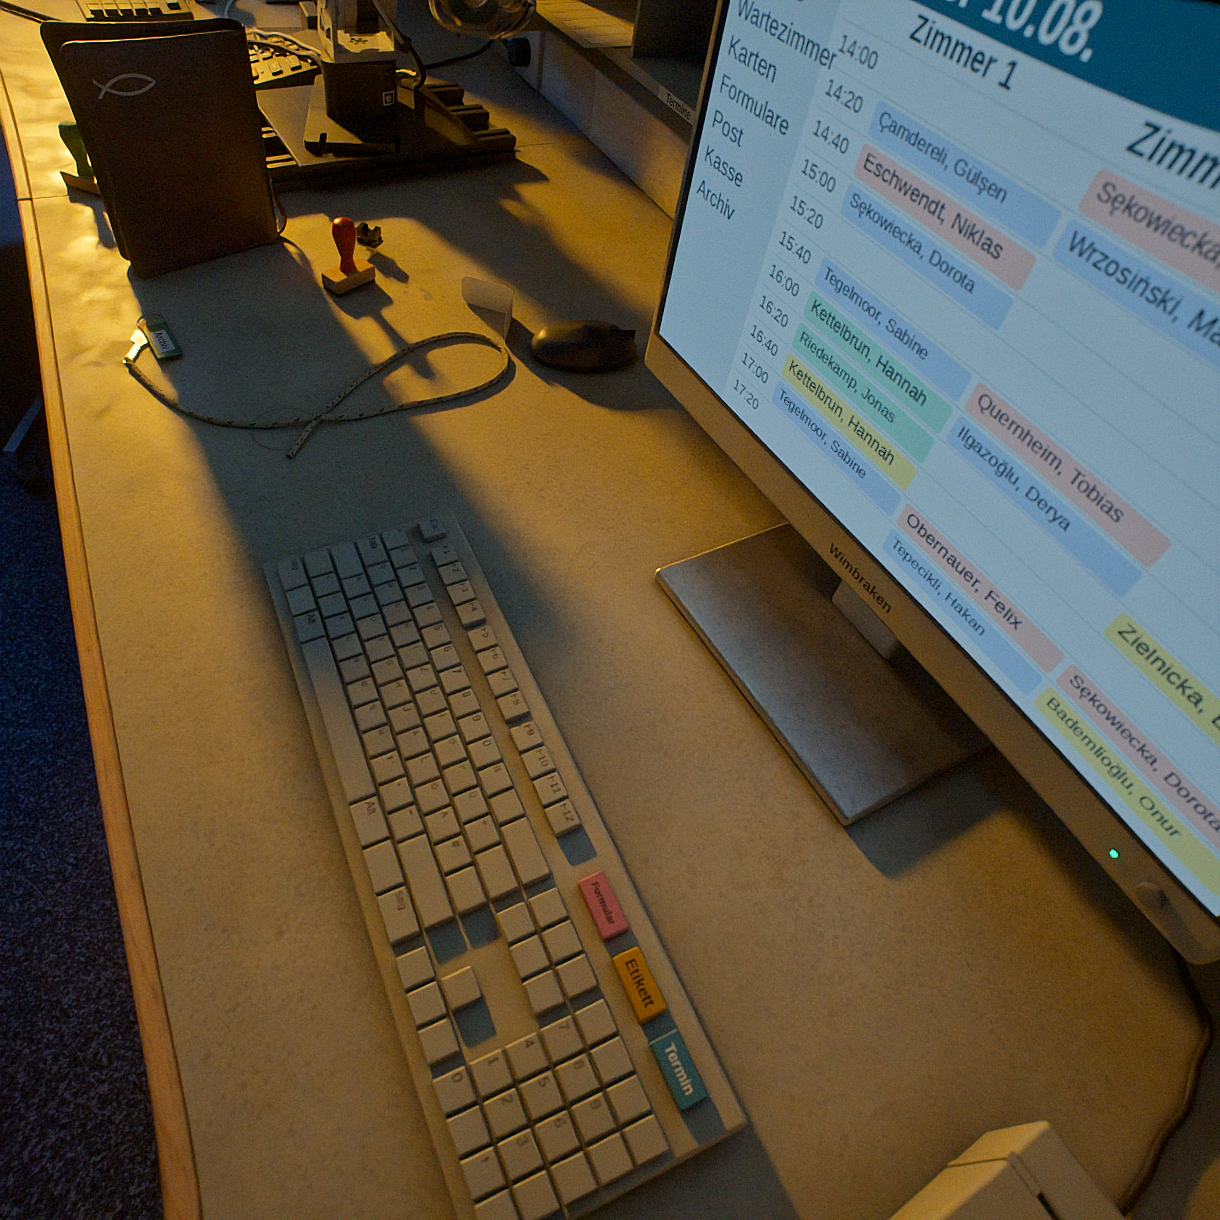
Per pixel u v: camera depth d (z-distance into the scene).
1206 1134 0.441
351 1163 0.387
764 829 0.520
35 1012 1.044
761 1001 0.456
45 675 1.346
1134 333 0.340
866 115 0.419
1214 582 0.343
